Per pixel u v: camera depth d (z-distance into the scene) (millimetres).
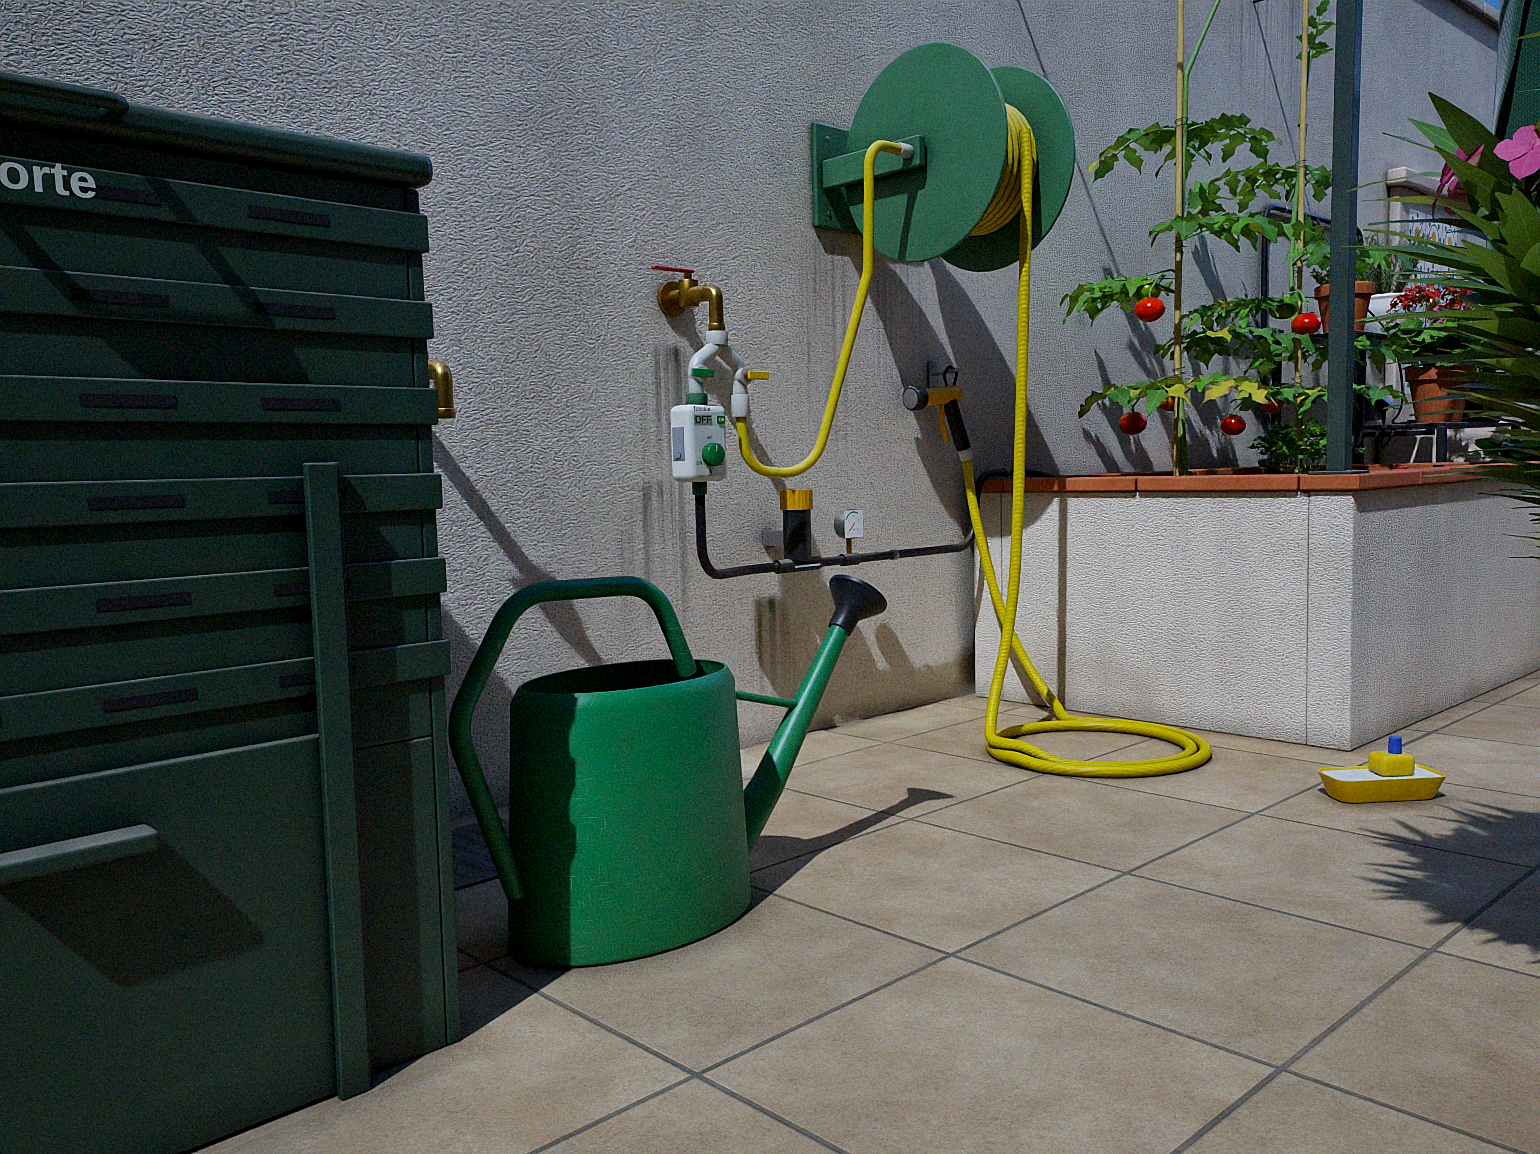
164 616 884
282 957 947
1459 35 4339
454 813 1761
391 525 1003
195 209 887
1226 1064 998
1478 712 2291
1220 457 3303
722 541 2089
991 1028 1068
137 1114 882
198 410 893
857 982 1167
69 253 837
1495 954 1205
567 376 1858
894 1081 981
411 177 992
